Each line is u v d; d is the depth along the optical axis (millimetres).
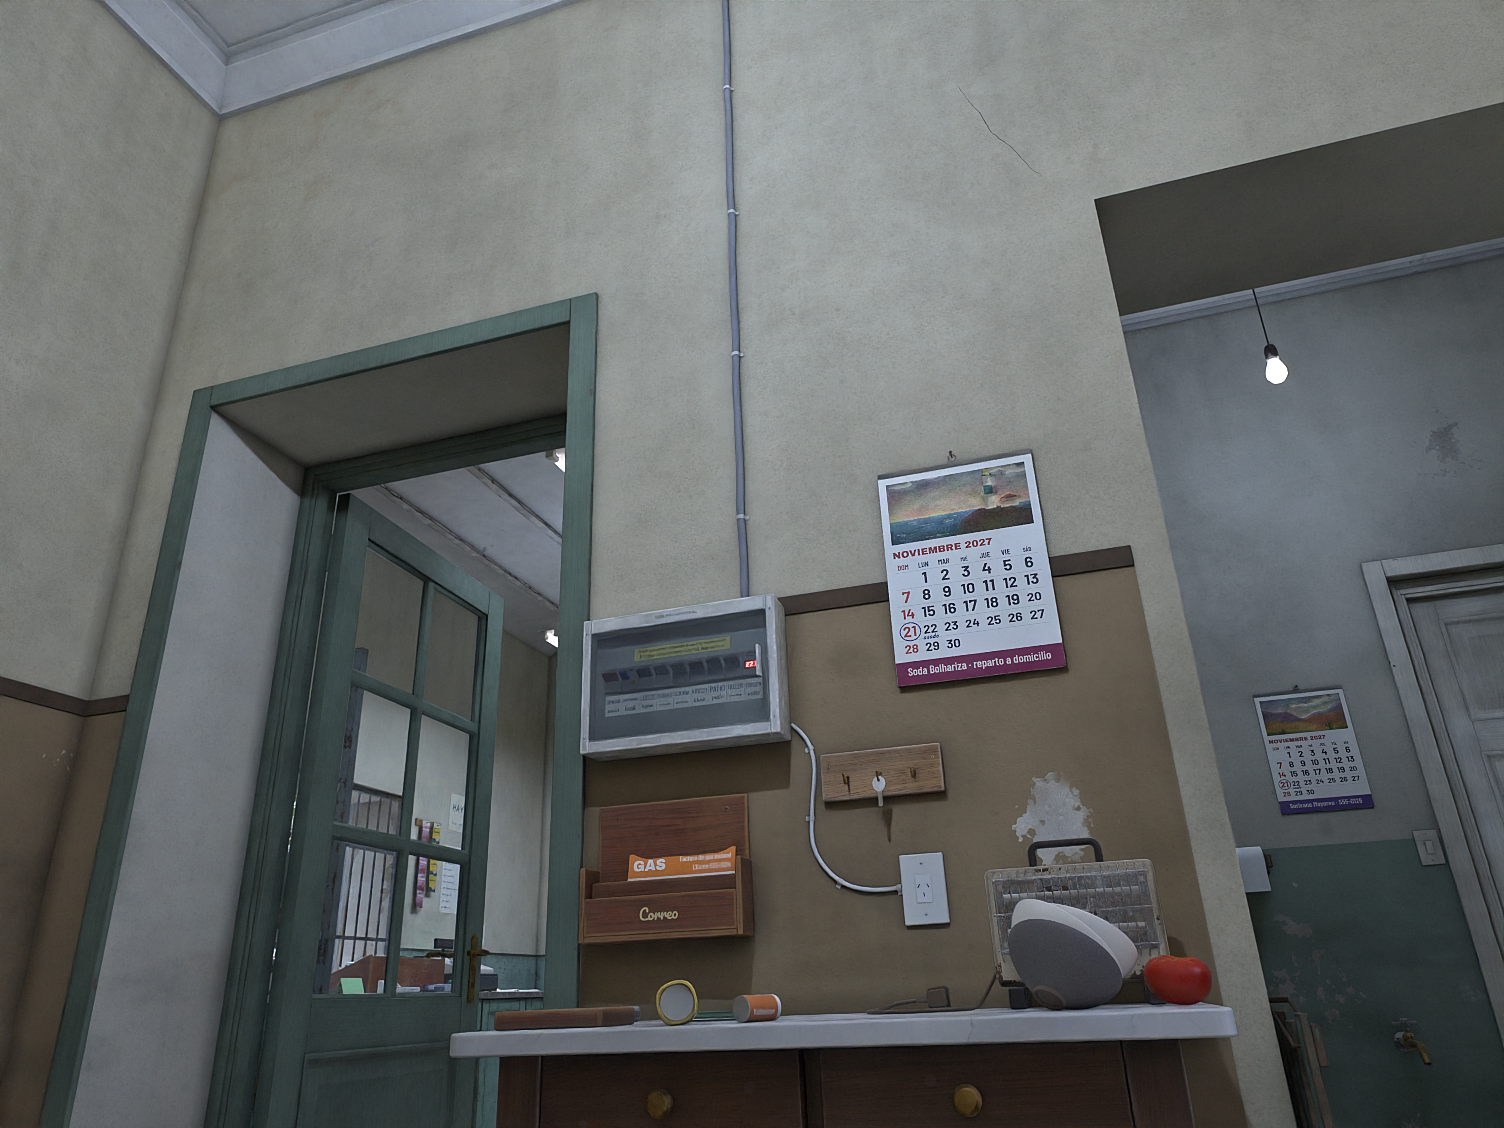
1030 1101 1188
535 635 8103
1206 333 4419
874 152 2373
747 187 2454
